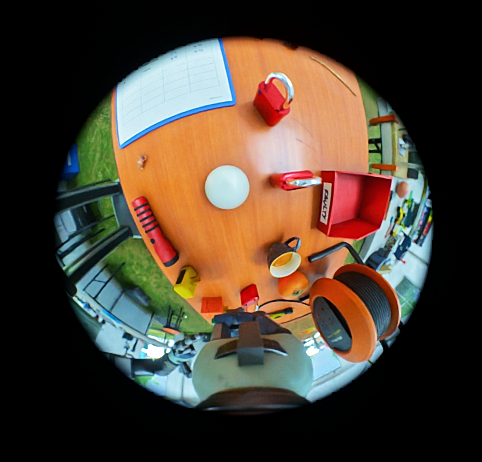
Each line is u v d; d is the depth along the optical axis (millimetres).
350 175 177
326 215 187
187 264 230
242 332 53
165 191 161
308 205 202
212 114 120
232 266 245
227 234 209
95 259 308
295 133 143
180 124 119
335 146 153
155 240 164
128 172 132
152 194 159
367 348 60
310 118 129
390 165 170
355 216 228
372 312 96
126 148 113
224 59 67
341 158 164
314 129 139
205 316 255
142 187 150
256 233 215
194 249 215
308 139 148
